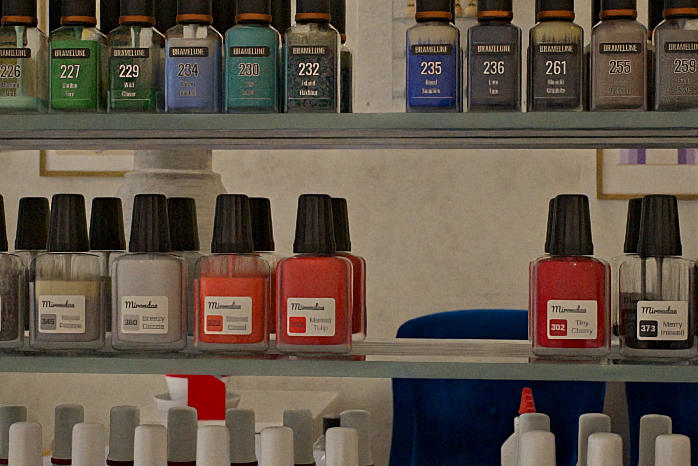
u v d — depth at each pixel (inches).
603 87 27.10
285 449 27.86
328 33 27.60
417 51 27.34
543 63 27.25
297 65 27.64
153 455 28.12
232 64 27.82
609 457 27.12
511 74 27.21
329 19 27.93
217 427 28.11
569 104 27.21
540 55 27.27
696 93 26.82
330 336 27.65
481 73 27.26
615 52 26.99
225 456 28.04
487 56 27.25
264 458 27.89
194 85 27.78
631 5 27.24
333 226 28.03
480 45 27.20
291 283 27.75
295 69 27.65
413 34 27.44
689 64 26.77
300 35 27.64
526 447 27.49
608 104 27.10
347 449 27.78
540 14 27.53
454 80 27.40
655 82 27.10
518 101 27.42
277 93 27.91
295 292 27.72
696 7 27.04
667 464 27.04
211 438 27.94
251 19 27.89
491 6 27.38
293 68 27.66
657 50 26.98
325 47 27.52
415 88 27.42
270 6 28.20
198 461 28.06
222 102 28.56
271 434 27.81
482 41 27.26
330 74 27.63
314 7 27.74
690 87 26.83
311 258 27.70
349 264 27.76
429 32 27.38
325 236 27.71
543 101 27.25
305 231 27.69
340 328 27.71
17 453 28.36
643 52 27.10
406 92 27.48
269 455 27.82
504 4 27.40
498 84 27.22
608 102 27.08
